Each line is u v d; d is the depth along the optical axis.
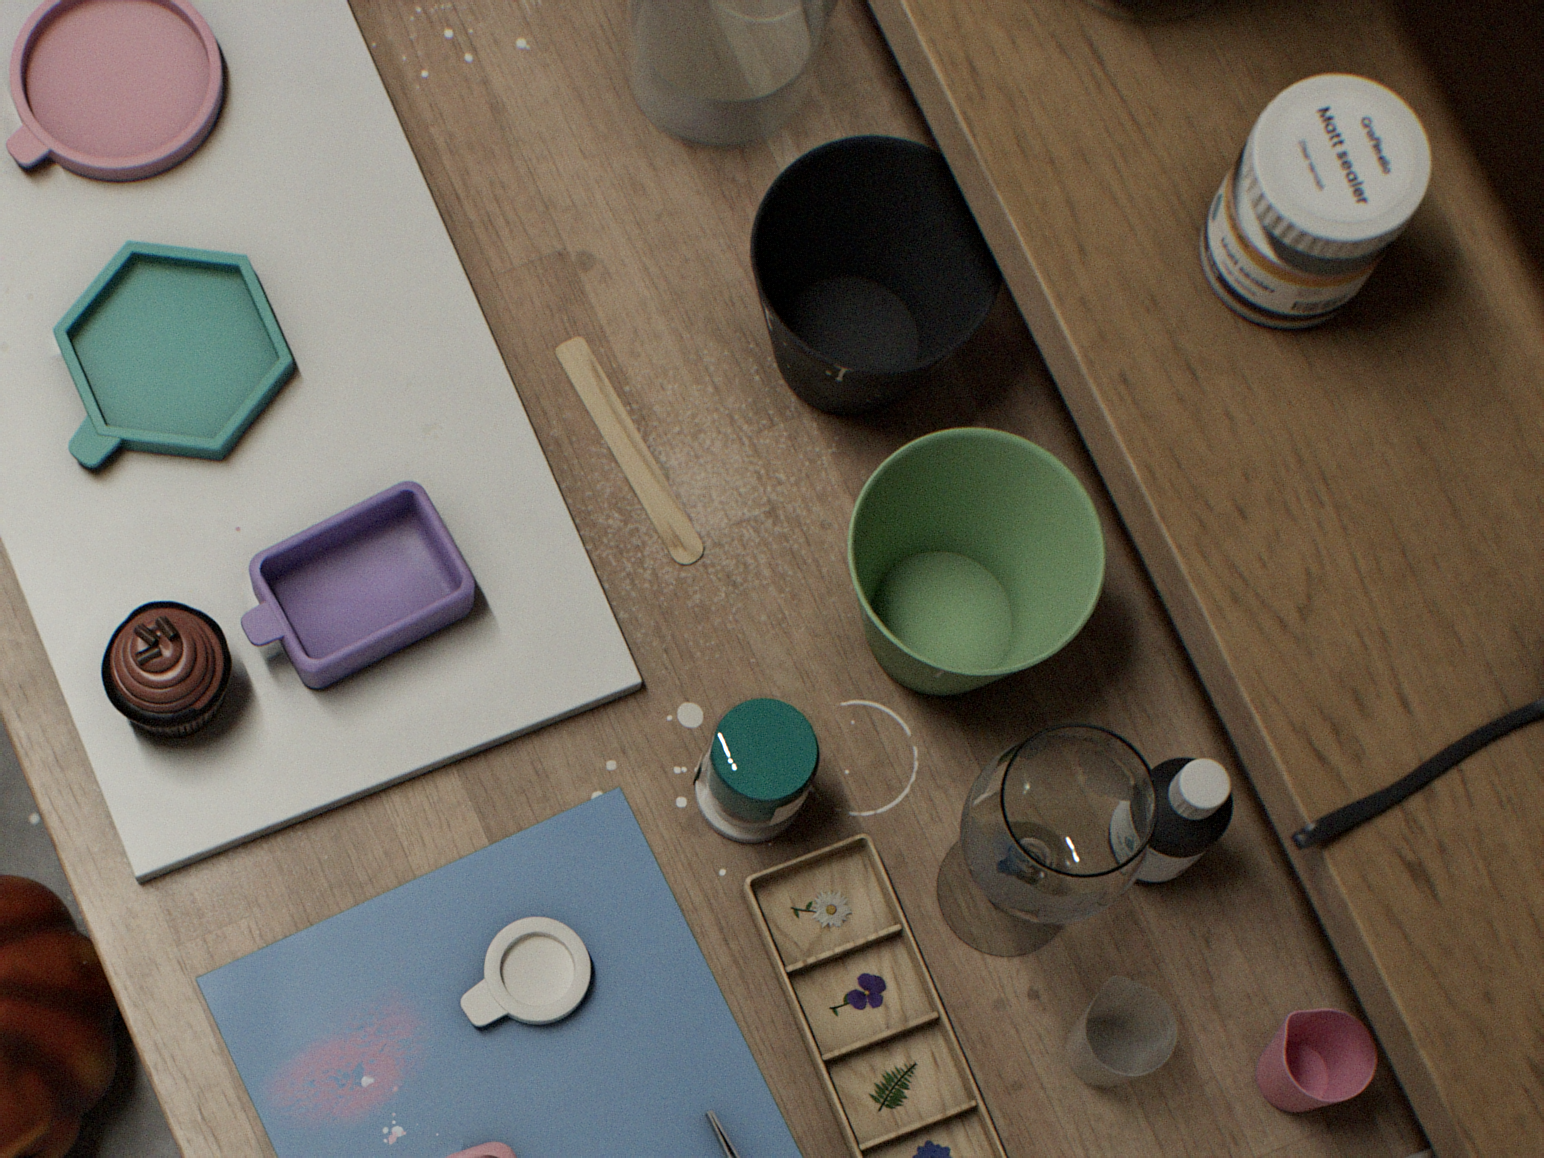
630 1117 1.177
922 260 1.220
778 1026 1.189
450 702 1.199
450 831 1.200
